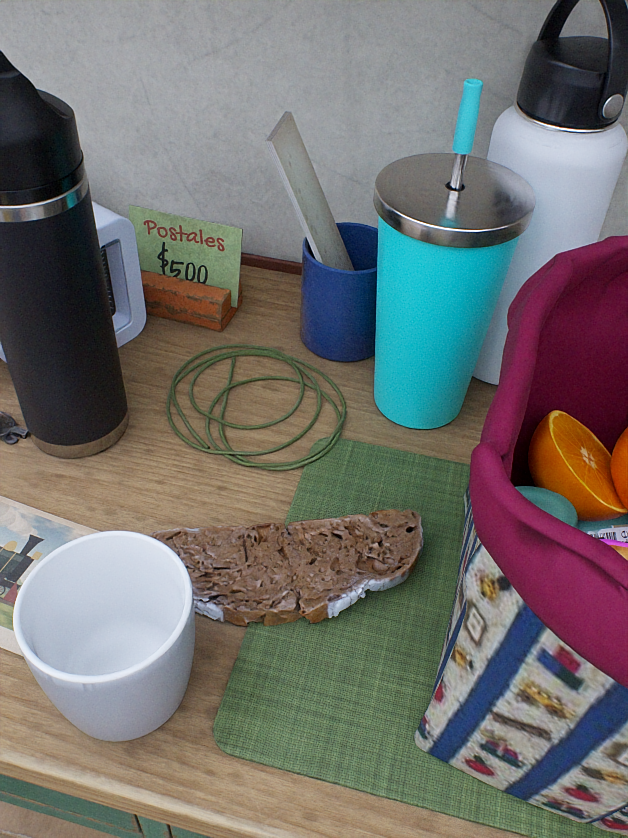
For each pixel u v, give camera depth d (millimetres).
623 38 460
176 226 652
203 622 466
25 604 379
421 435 586
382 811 393
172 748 411
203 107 651
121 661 438
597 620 261
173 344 652
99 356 510
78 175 434
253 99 636
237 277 657
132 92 658
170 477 547
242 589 467
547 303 370
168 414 588
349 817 390
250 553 485
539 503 430
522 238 538
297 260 730
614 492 451
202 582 470
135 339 655
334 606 457
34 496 530
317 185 601
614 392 484
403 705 431
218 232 643
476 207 469
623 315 453
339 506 531
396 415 585
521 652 310
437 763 409
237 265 652
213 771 404
